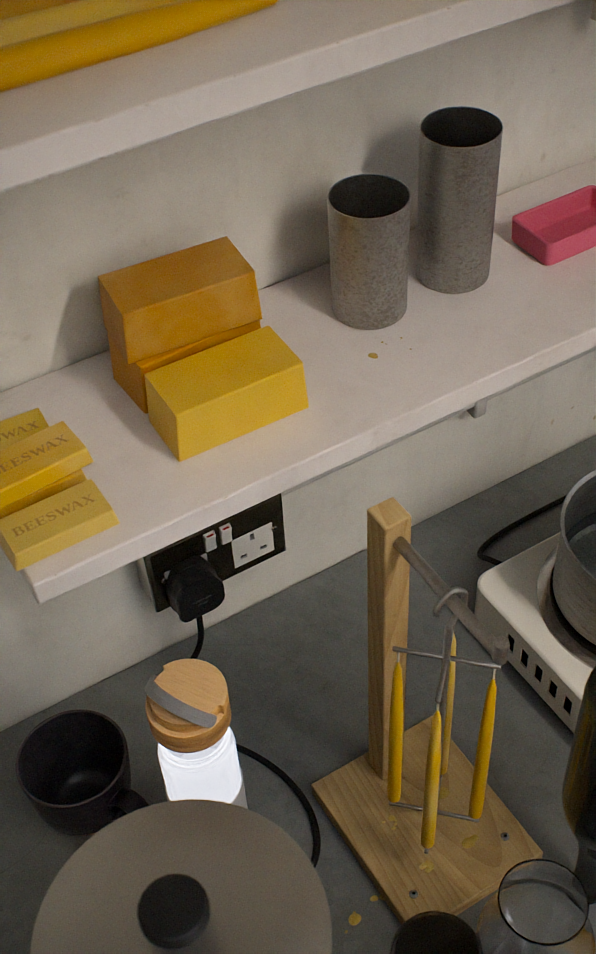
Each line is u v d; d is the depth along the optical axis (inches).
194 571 42.34
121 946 24.20
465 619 30.98
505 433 51.81
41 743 42.05
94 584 43.39
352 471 47.57
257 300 33.91
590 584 41.24
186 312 33.01
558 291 37.75
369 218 33.75
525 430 52.52
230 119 33.97
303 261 38.94
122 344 33.13
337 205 35.69
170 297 32.52
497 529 51.70
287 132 35.35
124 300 32.52
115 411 34.62
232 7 25.40
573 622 43.39
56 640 44.20
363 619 48.54
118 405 34.80
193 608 42.88
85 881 25.37
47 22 24.59
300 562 49.52
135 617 45.88
